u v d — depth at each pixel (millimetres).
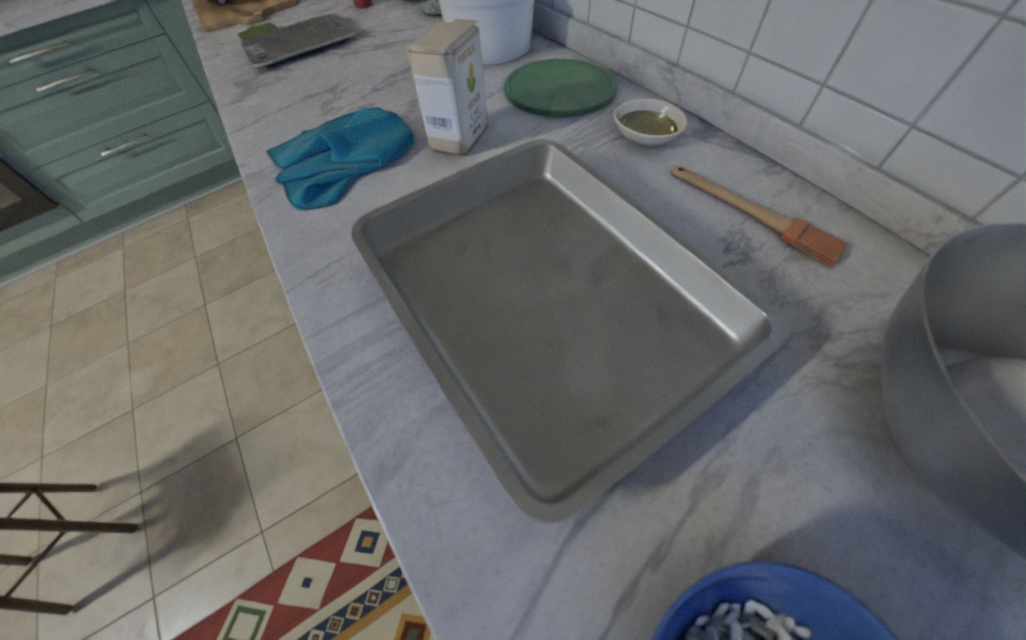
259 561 1023
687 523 269
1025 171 308
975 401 247
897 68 348
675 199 456
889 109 369
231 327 1476
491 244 425
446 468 300
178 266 1680
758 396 318
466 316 374
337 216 469
